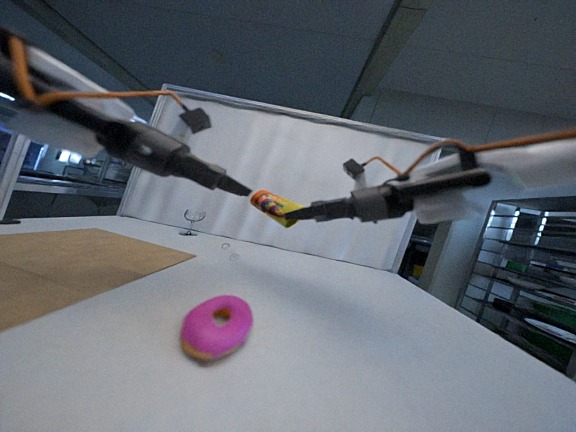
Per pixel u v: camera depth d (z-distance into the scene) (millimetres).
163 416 129
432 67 1102
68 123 177
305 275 481
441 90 1257
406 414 166
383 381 197
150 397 139
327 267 602
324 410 155
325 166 740
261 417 141
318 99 1625
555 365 924
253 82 1576
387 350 249
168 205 751
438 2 795
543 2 729
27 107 138
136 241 469
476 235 1290
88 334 181
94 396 132
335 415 153
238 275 394
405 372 216
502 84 1119
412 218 709
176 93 762
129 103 2569
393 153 743
